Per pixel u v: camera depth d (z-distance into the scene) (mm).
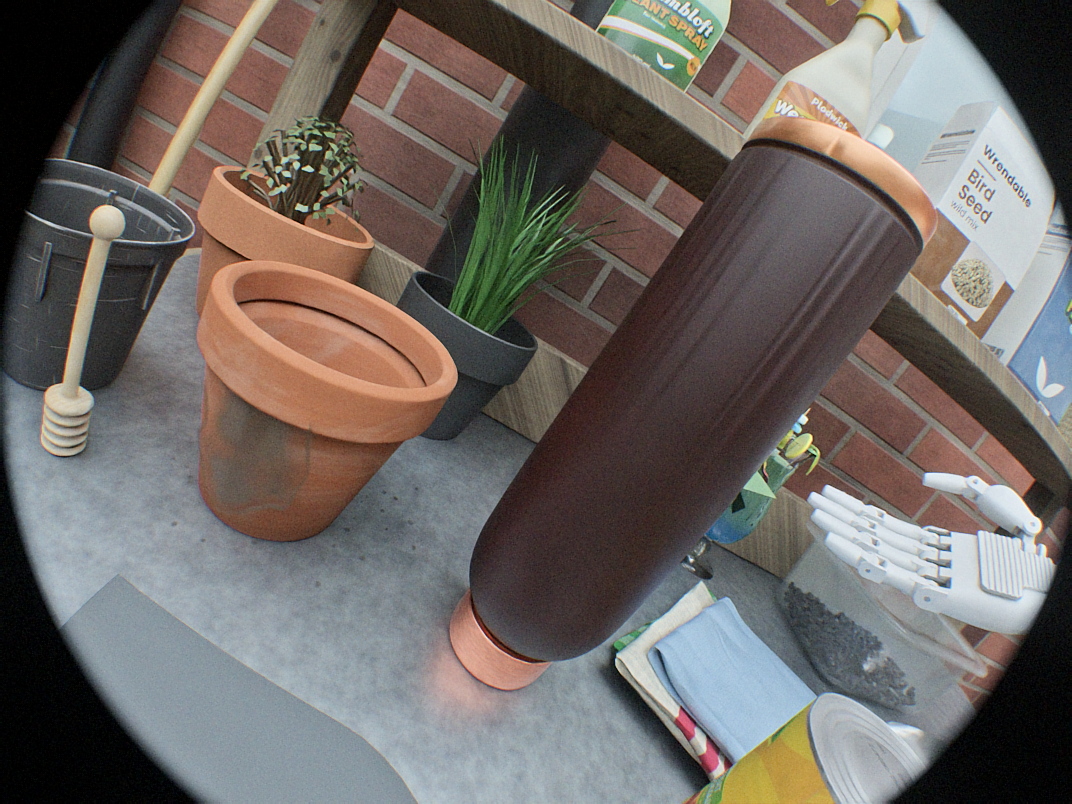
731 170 158
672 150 353
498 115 559
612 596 173
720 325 146
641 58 319
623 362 166
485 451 395
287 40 529
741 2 512
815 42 523
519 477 197
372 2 361
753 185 145
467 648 205
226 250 290
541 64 338
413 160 576
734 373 146
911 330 379
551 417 456
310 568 207
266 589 185
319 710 156
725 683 277
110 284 182
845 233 132
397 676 186
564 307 632
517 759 181
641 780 200
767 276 140
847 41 326
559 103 419
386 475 296
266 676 155
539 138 452
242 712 130
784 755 132
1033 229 345
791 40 524
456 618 217
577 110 407
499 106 556
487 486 351
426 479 316
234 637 160
